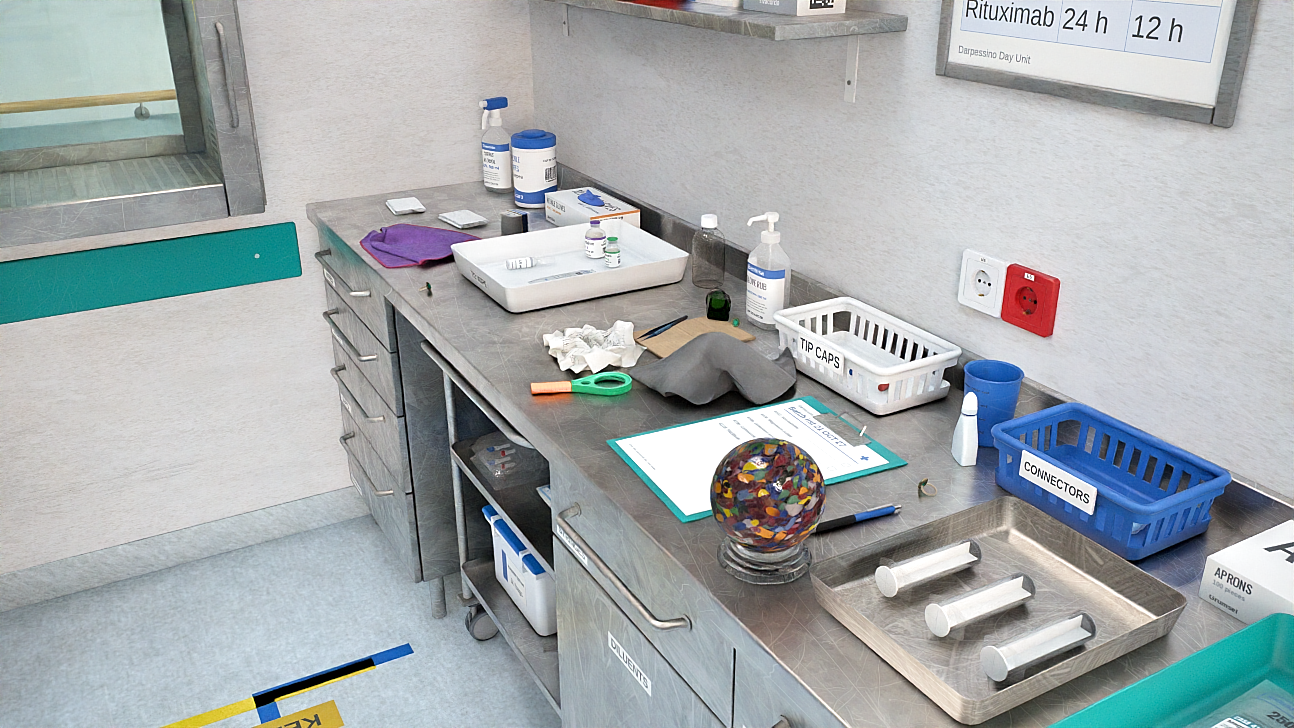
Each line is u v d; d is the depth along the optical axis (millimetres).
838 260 1826
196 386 2639
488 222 2449
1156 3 1216
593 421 1513
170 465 2675
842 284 1830
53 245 2376
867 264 1761
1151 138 1262
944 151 1559
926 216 1618
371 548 2835
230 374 2671
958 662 1030
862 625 1043
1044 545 1206
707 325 1838
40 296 2386
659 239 2132
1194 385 1278
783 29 1467
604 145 2509
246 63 2443
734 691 1175
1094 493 1186
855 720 960
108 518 2644
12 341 2402
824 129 1789
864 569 1154
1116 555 1128
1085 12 1299
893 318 1658
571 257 2196
